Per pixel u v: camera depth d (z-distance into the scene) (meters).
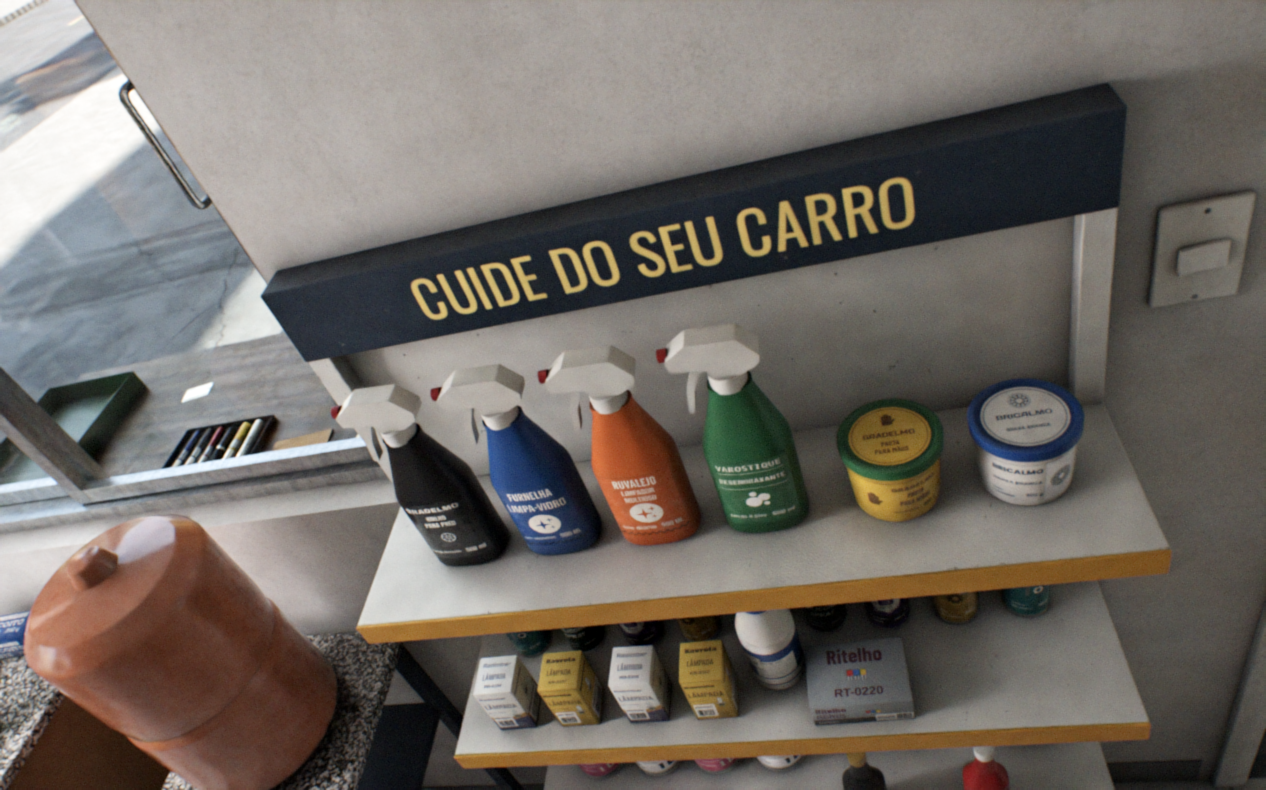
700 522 0.972
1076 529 0.824
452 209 0.897
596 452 0.890
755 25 0.742
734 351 0.789
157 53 0.812
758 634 1.031
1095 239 0.796
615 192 0.865
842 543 0.894
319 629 1.496
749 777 1.343
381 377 1.042
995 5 0.711
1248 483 1.046
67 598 1.064
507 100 0.810
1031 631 1.062
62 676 1.017
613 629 1.251
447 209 0.897
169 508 1.386
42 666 1.029
